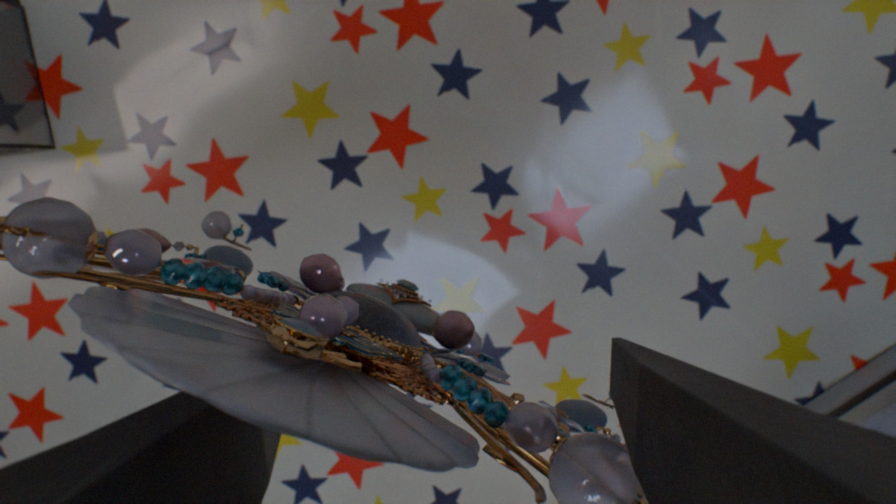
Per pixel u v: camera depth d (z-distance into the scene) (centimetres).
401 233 33.9
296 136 33.2
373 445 6.7
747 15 31.9
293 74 32.8
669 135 32.8
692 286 33.9
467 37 32.3
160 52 32.8
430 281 34.2
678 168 33.0
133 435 6.8
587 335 34.4
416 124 33.0
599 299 34.1
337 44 32.5
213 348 8.2
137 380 35.4
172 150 33.5
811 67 32.2
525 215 33.6
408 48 32.5
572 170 33.2
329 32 32.4
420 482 35.9
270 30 32.5
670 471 8.2
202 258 19.4
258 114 33.1
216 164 33.5
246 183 33.7
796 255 33.6
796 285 33.8
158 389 35.4
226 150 33.4
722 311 34.1
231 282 11.8
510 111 32.8
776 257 33.6
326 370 10.1
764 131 32.7
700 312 34.1
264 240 34.1
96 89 33.1
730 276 33.8
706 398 7.4
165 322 8.5
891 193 33.0
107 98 33.2
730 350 34.4
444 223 33.7
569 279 34.0
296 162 33.4
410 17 32.2
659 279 33.9
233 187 33.7
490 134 33.0
